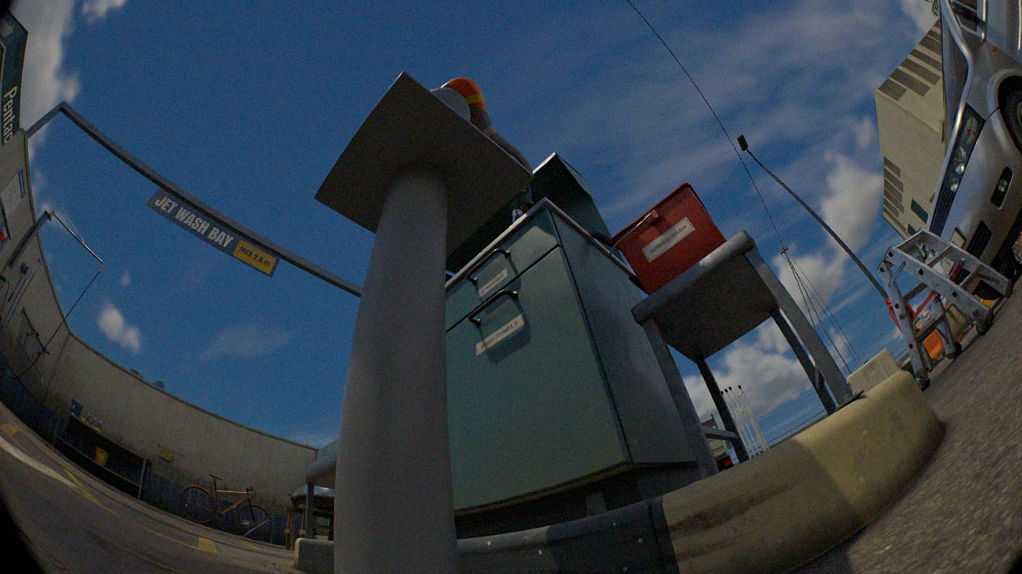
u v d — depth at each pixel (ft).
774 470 0.906
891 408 0.848
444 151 2.071
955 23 2.309
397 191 1.839
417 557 0.666
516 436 2.145
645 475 1.770
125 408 9.899
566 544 1.217
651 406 2.194
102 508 0.941
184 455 11.769
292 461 17.332
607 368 2.046
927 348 21.115
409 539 0.695
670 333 2.277
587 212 5.166
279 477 15.927
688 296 1.999
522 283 2.873
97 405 8.185
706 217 2.157
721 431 1.870
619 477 1.750
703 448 1.462
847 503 0.674
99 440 7.237
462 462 2.354
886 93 22.131
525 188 4.271
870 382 11.431
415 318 1.246
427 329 1.254
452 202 2.341
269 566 2.330
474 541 1.554
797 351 2.103
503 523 2.082
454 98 2.769
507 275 3.073
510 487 1.958
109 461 7.171
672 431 2.205
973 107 2.275
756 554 0.738
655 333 1.995
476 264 3.543
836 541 0.601
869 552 0.382
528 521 1.968
